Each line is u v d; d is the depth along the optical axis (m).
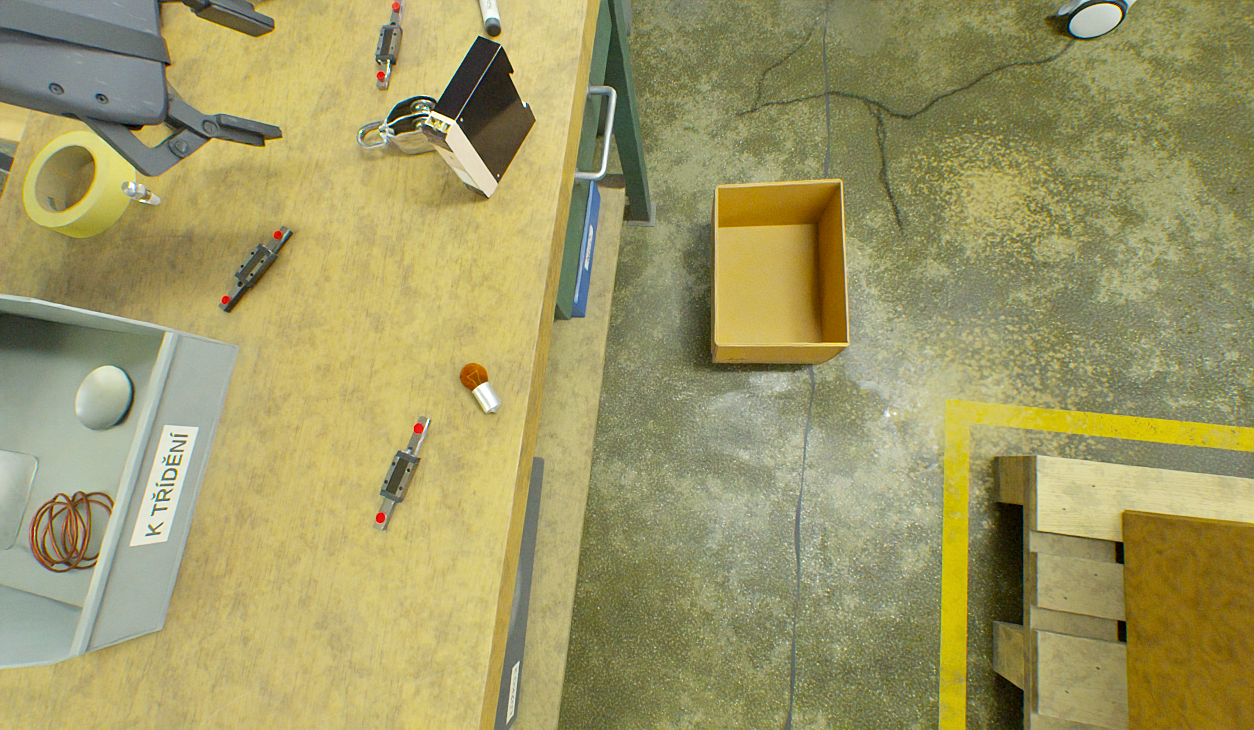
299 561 0.431
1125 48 1.223
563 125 0.462
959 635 1.070
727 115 1.368
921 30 1.318
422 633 0.403
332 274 0.475
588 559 1.226
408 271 0.462
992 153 1.233
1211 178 1.142
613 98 0.629
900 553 1.116
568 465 1.103
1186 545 0.813
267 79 0.531
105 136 0.302
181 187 0.525
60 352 0.508
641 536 1.215
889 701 1.072
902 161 1.267
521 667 1.029
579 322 1.156
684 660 1.152
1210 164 1.148
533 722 1.024
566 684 1.185
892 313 1.207
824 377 1.208
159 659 0.437
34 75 0.263
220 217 0.510
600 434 1.275
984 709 1.041
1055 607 0.931
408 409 0.438
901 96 1.296
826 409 1.195
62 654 0.374
